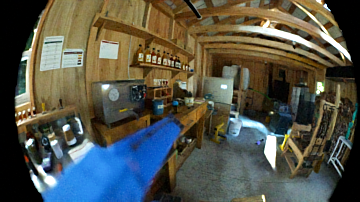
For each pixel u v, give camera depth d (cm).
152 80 135.6
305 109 197.8
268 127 264.3
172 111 97.9
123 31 75.7
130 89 68.0
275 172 101.7
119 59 85.3
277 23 180.7
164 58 129.4
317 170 43.2
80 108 62.5
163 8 118.9
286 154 119.9
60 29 23.9
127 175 8.0
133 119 76.1
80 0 25.0
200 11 126.7
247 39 202.1
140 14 97.5
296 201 36.6
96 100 56.9
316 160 52.5
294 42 107.4
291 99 330.5
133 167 9.3
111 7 60.0
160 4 110.6
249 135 227.2
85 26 46.2
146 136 16.6
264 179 96.6
